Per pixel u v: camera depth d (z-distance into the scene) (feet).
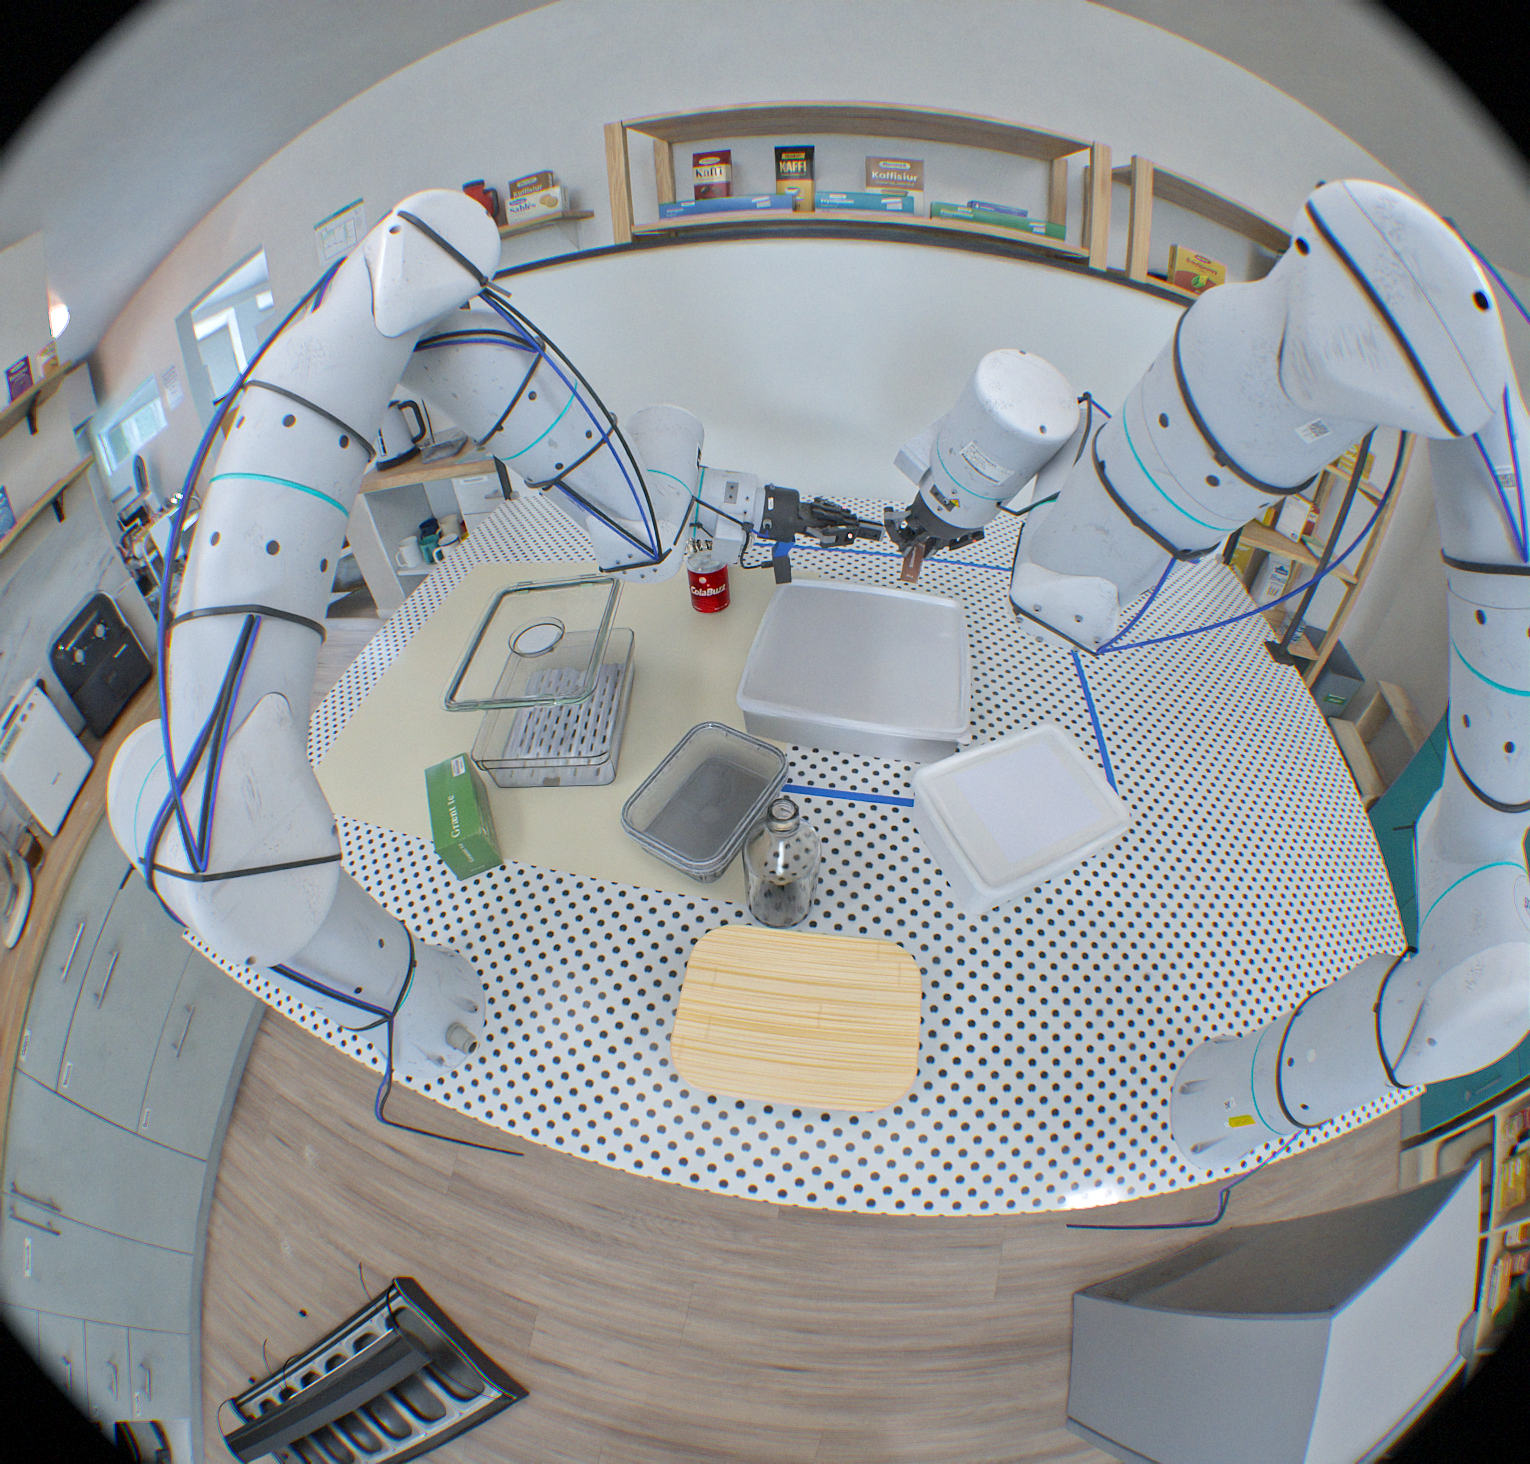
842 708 2.385
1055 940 1.841
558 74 2.576
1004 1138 1.400
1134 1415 0.925
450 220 0.759
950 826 1.931
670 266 3.030
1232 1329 0.839
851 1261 2.908
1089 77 1.889
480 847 2.028
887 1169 1.380
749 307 3.206
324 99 1.785
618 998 1.793
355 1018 1.243
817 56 2.437
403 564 6.145
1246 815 2.096
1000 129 2.227
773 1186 1.366
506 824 2.279
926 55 2.233
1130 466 0.856
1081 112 2.269
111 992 2.006
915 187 2.874
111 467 6.137
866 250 2.779
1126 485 0.893
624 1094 1.569
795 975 1.602
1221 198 1.844
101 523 2.606
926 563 3.491
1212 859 1.973
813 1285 2.791
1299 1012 0.988
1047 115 2.431
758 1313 2.642
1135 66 1.532
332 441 0.768
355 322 0.717
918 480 1.798
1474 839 0.456
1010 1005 1.702
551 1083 1.583
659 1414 1.942
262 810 0.734
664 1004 1.780
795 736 2.473
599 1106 1.539
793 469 4.077
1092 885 1.972
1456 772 0.498
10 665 1.649
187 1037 2.755
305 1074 3.630
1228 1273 1.453
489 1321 2.387
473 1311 2.425
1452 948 0.448
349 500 0.877
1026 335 2.962
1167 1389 0.892
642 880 2.097
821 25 2.121
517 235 4.061
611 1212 3.195
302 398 0.681
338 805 2.357
